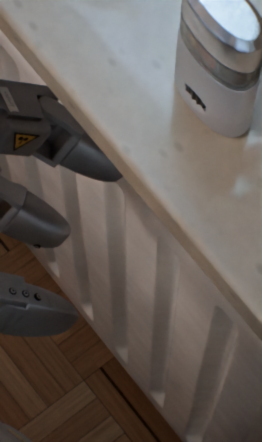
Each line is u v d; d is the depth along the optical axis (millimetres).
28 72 698
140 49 463
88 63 461
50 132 585
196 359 810
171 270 742
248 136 451
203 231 439
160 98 456
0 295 528
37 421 1258
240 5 389
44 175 859
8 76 760
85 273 1022
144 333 919
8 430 649
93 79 459
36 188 945
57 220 628
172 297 799
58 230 628
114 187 720
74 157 589
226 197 443
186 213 441
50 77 466
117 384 1271
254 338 640
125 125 453
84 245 900
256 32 386
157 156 449
